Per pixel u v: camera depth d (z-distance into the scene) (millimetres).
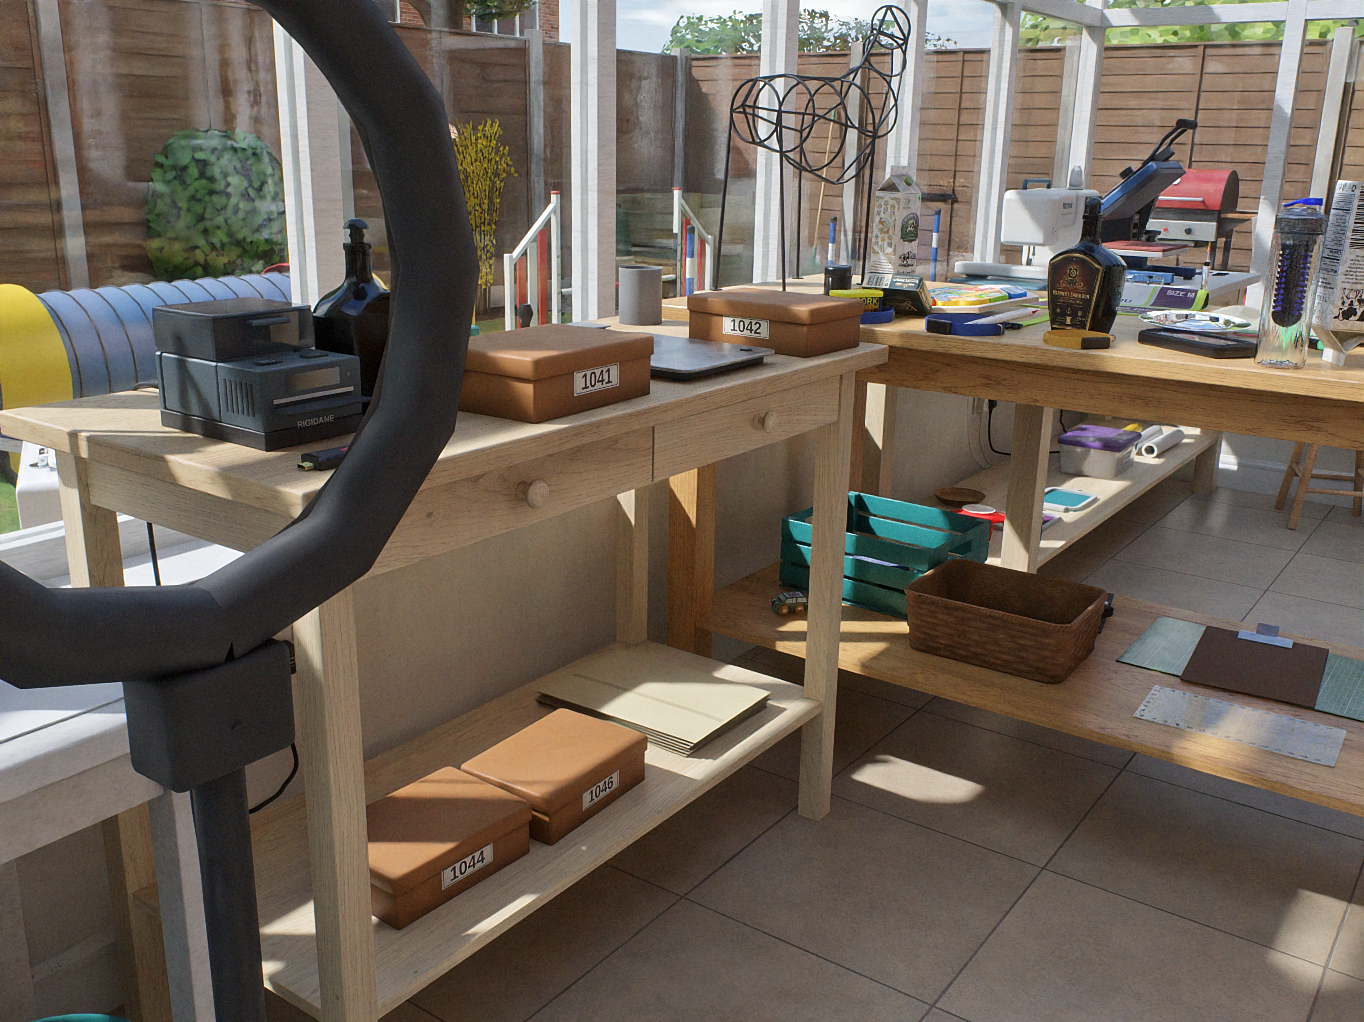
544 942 1934
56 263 6571
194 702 499
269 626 524
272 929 1560
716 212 9842
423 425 576
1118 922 2015
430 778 1778
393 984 1463
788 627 2549
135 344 4797
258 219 7000
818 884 2101
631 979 1852
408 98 534
